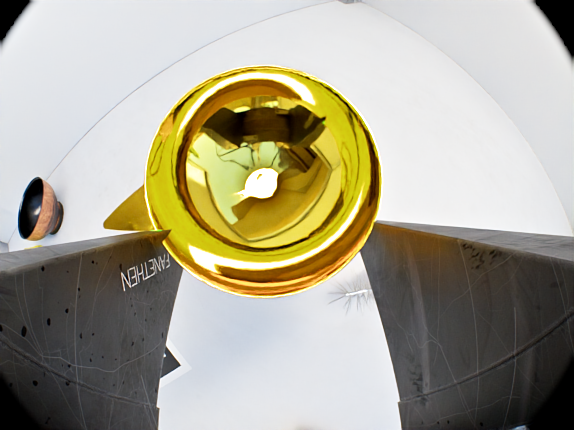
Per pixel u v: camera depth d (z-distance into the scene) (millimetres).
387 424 211
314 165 109
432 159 324
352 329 260
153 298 64
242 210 109
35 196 275
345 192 100
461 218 295
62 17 139
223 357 252
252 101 98
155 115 361
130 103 376
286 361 251
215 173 106
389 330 65
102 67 285
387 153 326
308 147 108
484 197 304
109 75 311
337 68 381
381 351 249
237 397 235
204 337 260
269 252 100
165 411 222
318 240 99
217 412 227
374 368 242
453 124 346
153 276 66
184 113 85
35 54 145
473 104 366
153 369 53
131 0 214
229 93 92
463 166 320
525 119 316
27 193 254
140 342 51
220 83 86
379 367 242
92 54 246
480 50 318
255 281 86
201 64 396
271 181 114
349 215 96
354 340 255
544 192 303
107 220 74
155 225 76
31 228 261
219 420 222
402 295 59
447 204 302
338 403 229
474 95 375
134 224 75
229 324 265
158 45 339
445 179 314
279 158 113
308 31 422
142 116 362
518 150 334
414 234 54
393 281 65
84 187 326
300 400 233
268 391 238
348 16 451
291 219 109
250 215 109
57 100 251
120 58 301
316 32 421
